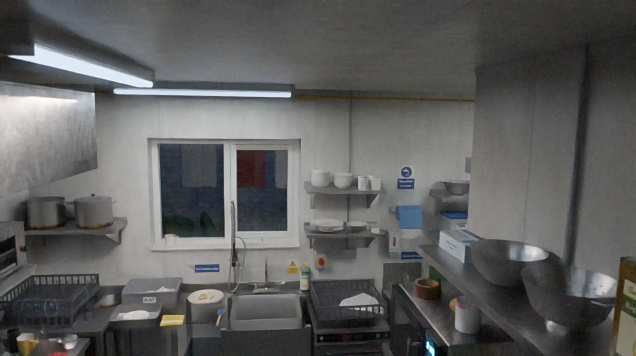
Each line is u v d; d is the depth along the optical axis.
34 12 0.972
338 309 3.266
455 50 1.428
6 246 2.534
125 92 2.910
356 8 0.909
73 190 3.369
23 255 2.617
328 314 3.380
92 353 3.554
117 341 3.567
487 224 1.849
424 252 1.748
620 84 1.143
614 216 1.165
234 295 3.639
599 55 1.217
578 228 1.303
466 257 1.608
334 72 2.185
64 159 2.201
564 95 1.365
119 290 3.373
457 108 3.666
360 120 3.577
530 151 1.545
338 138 3.574
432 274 3.701
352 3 0.870
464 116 3.682
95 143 2.608
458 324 1.356
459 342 1.291
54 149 2.095
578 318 1.039
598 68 1.221
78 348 2.654
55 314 2.885
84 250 3.439
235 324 3.077
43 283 3.432
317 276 3.707
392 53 1.521
